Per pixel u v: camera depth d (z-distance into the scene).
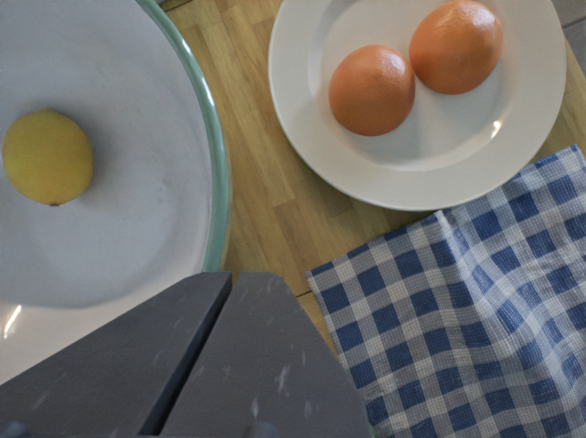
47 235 0.284
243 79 0.300
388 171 0.274
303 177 0.294
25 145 0.231
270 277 0.110
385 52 0.254
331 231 0.290
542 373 0.261
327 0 0.283
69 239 0.283
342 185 0.269
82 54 0.237
